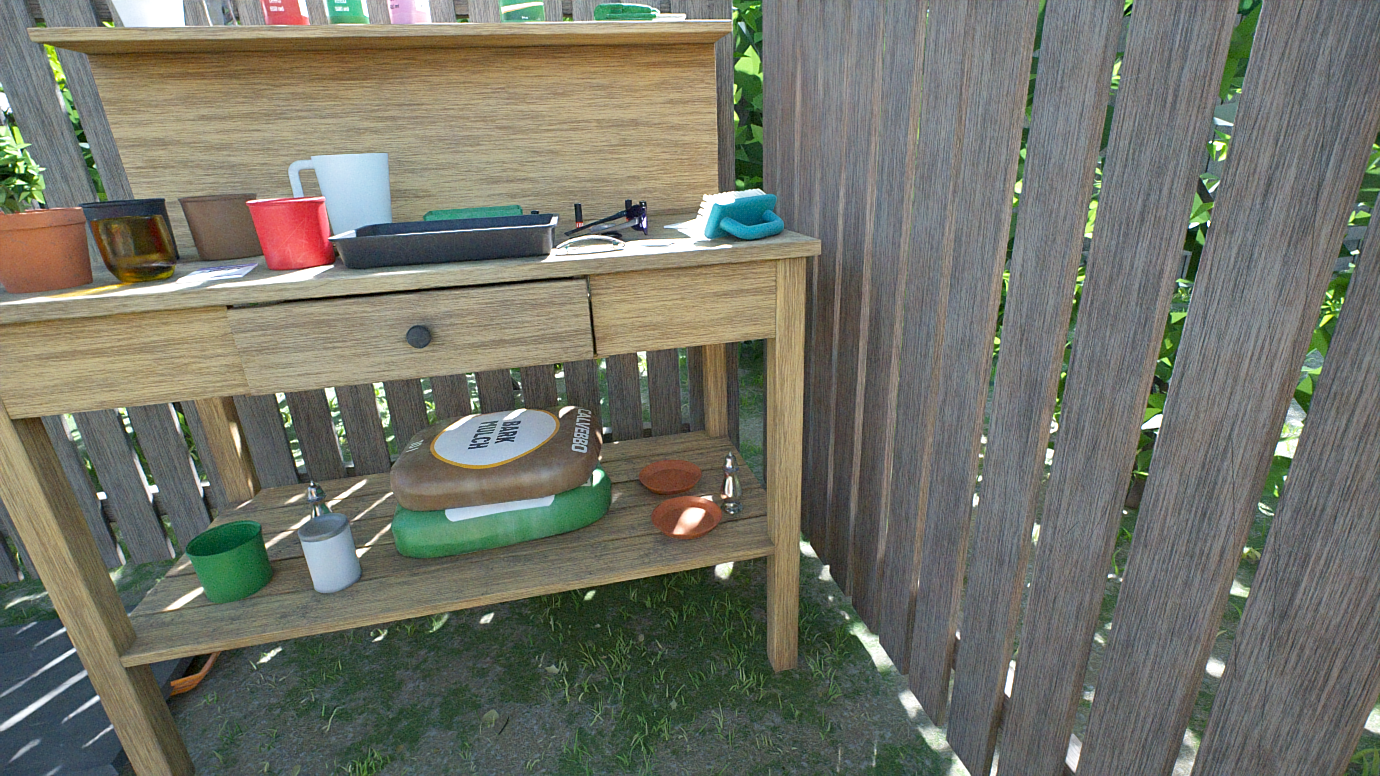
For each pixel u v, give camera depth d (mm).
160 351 837
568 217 1385
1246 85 496
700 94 1358
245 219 1050
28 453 848
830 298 1293
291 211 889
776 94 1451
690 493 1350
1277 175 482
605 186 1380
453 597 1065
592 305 939
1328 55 443
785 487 1119
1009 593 849
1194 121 537
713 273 962
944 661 1028
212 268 935
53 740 1149
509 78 1271
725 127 1603
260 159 1228
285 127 1219
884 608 1221
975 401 870
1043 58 689
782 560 1172
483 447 1186
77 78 1285
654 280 946
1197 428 567
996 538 863
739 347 2726
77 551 911
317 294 834
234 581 1070
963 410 899
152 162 1193
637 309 955
